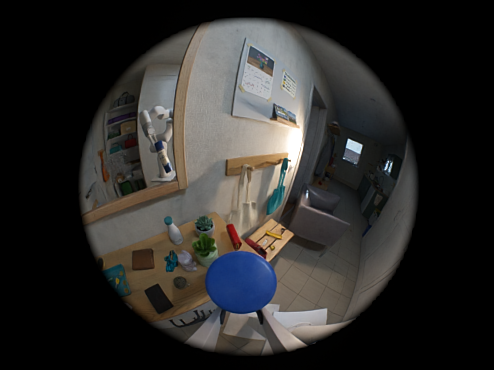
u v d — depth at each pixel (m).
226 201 0.652
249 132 0.542
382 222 0.920
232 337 0.351
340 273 0.947
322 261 1.187
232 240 0.374
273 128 0.655
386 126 0.969
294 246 1.447
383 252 0.547
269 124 0.614
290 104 0.641
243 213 0.721
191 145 0.375
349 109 1.616
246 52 0.261
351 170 3.840
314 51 0.452
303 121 0.903
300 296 0.786
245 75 0.340
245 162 0.596
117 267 0.144
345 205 2.569
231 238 0.382
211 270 0.067
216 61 0.240
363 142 3.025
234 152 0.537
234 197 0.687
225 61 0.259
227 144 0.488
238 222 0.678
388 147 1.757
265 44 0.269
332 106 1.625
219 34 0.140
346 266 1.021
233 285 0.061
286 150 0.892
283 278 1.019
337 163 4.293
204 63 0.221
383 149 2.231
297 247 1.431
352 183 3.926
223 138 0.459
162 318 0.095
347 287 0.706
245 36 0.193
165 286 0.210
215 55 0.218
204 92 0.299
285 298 0.787
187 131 0.338
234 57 0.263
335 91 1.202
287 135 0.805
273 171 0.884
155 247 0.326
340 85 0.918
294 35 0.257
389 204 0.863
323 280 0.921
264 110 0.520
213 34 0.130
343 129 3.565
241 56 0.268
